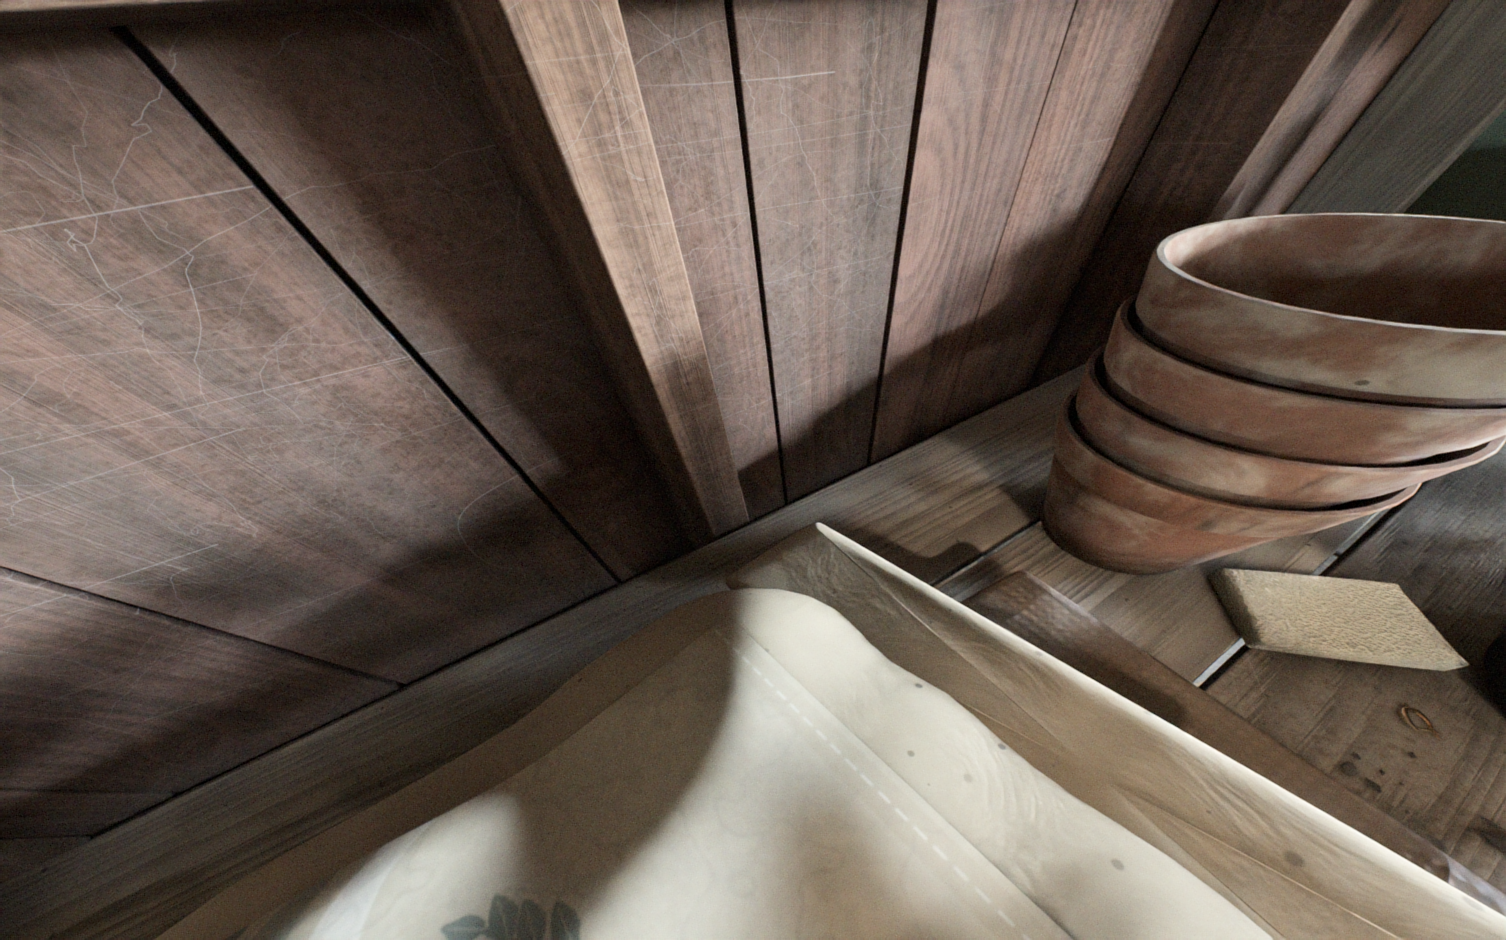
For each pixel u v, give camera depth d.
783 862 0.120
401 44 0.193
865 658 0.167
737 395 0.437
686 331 0.255
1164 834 0.116
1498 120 0.488
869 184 0.353
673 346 0.258
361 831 0.149
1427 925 0.097
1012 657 0.159
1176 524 0.263
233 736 0.410
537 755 0.159
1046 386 0.542
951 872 0.112
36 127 0.165
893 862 0.114
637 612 0.364
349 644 0.406
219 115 0.182
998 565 0.366
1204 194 0.478
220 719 0.389
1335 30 0.370
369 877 0.127
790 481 0.596
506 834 0.137
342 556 0.343
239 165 0.201
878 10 0.274
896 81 0.309
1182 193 0.490
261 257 0.215
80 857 0.274
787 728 0.139
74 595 0.272
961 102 0.342
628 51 0.164
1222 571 0.329
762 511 0.611
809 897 0.115
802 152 0.310
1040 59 0.351
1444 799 0.238
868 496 0.436
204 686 0.359
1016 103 0.367
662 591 0.377
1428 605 0.313
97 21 0.147
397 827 0.144
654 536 0.526
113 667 0.312
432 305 0.262
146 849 0.274
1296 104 0.417
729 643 0.163
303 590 0.347
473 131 0.222
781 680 0.151
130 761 0.372
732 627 0.168
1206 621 0.318
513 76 0.163
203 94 0.177
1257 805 0.117
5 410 0.207
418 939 0.116
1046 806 0.124
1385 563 0.339
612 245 0.205
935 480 0.443
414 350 0.289
